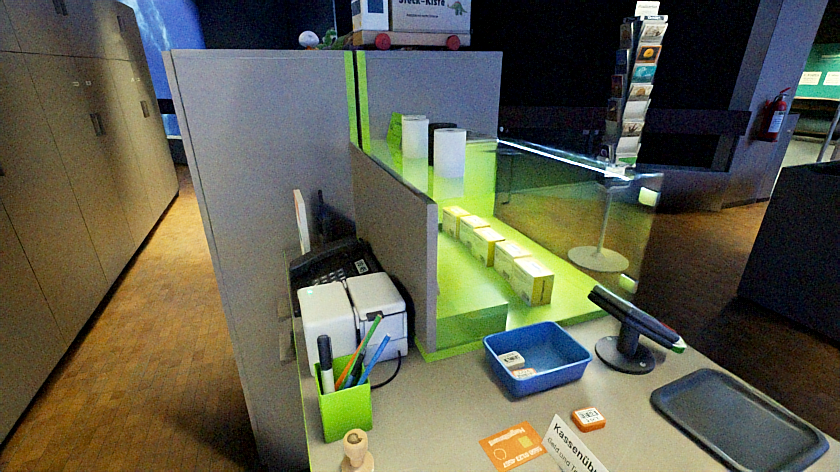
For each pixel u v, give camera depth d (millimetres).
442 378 668
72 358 2140
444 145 686
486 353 686
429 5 1085
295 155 1084
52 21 2442
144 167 3734
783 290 2403
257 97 1000
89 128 2722
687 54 4340
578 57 5831
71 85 2560
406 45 1116
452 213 1154
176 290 2796
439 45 1143
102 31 3214
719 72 4062
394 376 669
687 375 649
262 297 1207
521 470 514
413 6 1069
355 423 556
